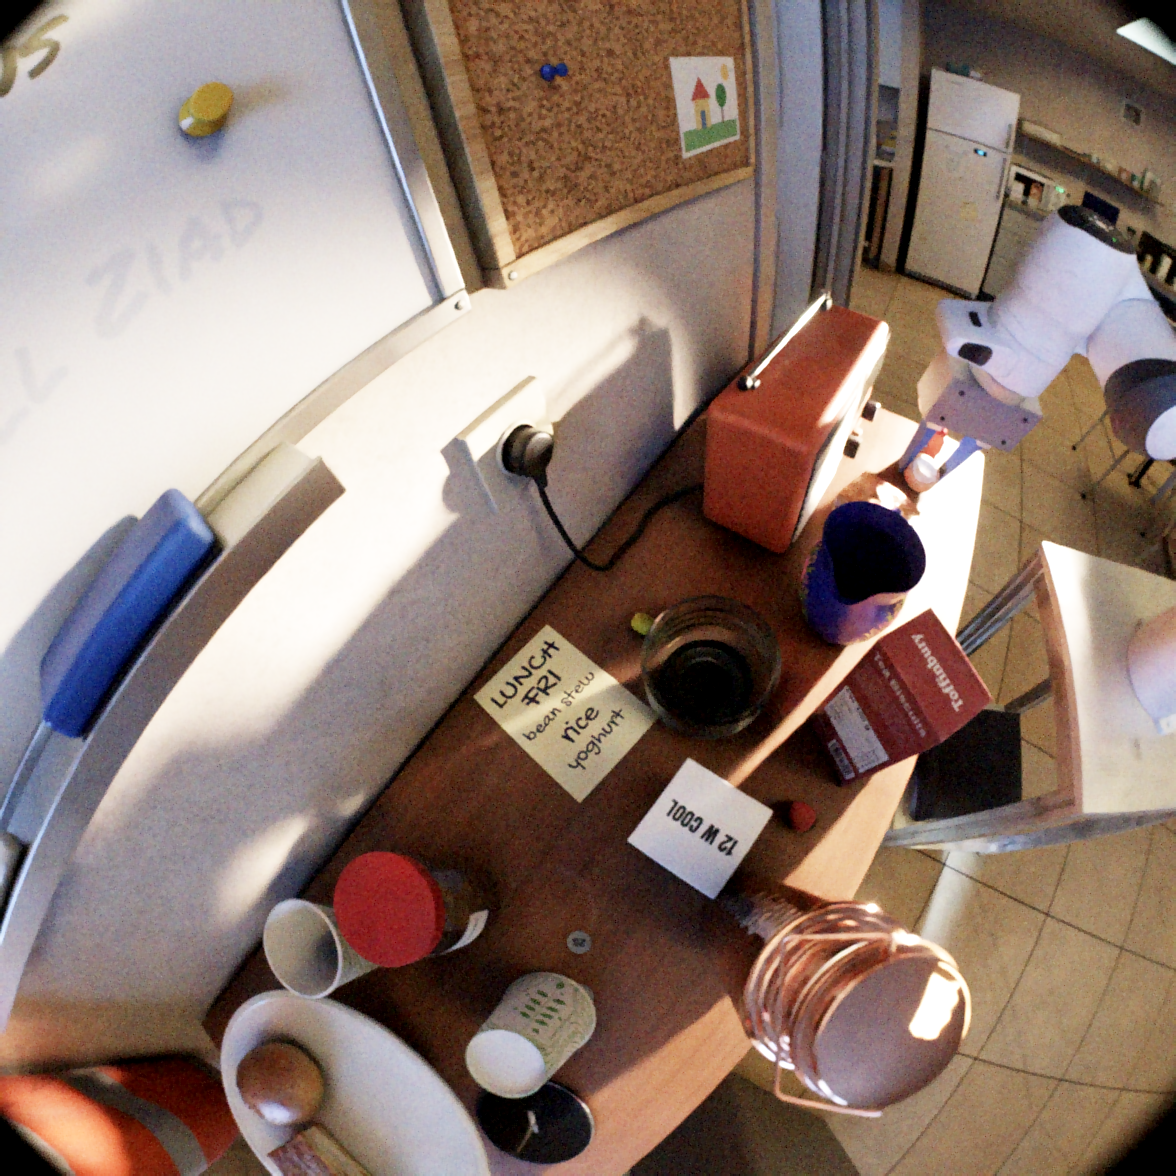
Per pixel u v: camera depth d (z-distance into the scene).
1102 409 1.614
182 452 0.156
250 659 0.244
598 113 0.227
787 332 0.401
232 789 0.259
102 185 0.066
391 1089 0.186
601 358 0.407
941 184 1.825
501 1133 0.200
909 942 0.089
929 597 0.416
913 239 2.296
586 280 0.338
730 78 0.293
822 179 0.989
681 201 0.344
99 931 0.157
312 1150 0.126
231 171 0.107
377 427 0.258
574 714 0.418
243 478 0.184
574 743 0.403
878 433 0.554
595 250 0.327
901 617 0.412
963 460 0.425
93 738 0.107
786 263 1.282
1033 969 0.582
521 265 0.257
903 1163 0.350
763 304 0.643
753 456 0.384
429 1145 0.157
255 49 0.074
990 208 1.704
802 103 0.791
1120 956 0.448
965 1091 0.437
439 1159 0.149
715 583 0.470
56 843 0.090
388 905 0.234
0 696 0.096
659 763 0.382
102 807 0.165
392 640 0.351
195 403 0.151
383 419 0.259
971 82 1.080
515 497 0.402
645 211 0.316
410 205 0.181
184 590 0.140
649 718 0.405
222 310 0.141
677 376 0.545
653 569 0.491
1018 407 0.308
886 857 0.910
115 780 0.173
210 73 0.068
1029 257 0.197
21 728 0.107
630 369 0.454
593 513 0.530
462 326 0.271
